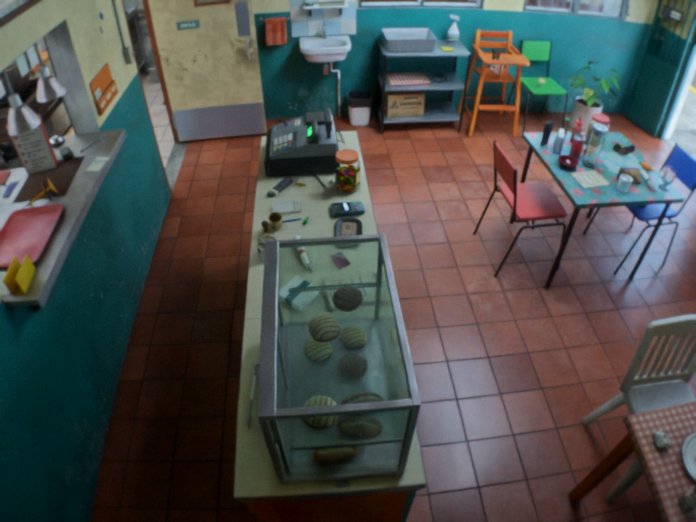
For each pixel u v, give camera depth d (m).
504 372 2.617
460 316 2.922
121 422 2.404
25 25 1.714
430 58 4.494
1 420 1.487
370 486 1.296
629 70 4.636
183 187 3.975
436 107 4.689
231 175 4.088
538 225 2.879
